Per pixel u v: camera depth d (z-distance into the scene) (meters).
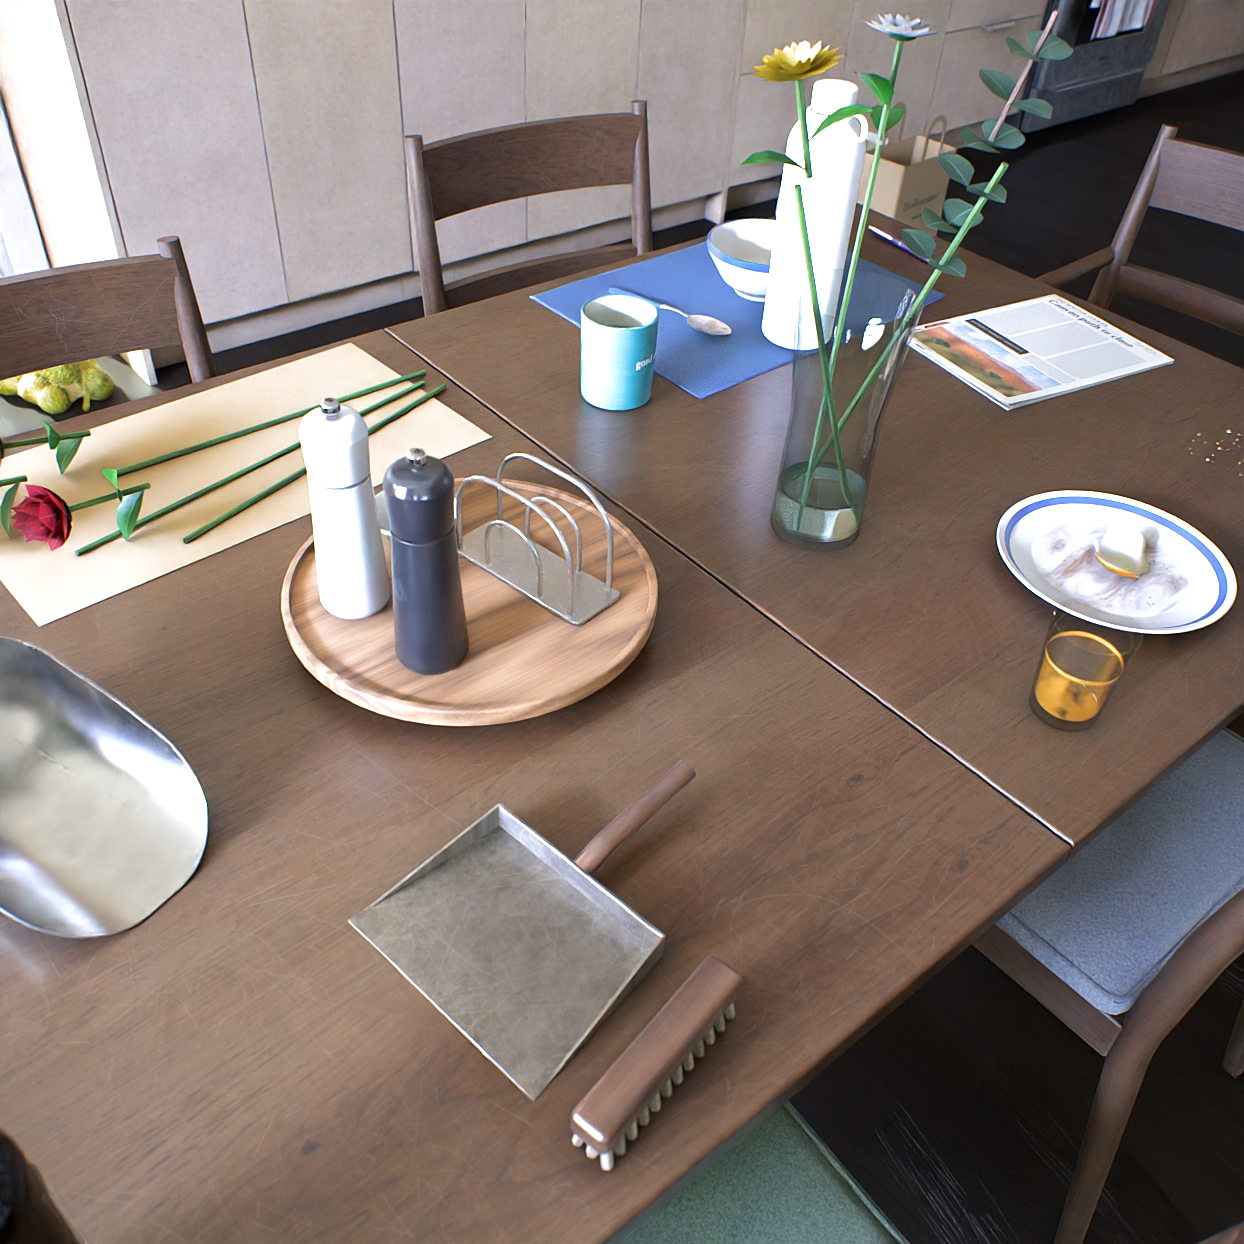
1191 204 1.772
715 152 3.405
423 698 0.831
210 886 0.735
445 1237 0.582
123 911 0.715
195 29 2.310
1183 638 0.978
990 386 1.290
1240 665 0.955
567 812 0.797
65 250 2.777
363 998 0.681
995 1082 1.459
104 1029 0.658
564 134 1.668
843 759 0.850
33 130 2.581
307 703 0.864
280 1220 0.584
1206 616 0.978
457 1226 0.587
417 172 1.542
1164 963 1.074
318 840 0.768
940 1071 1.467
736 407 1.236
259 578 0.973
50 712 0.810
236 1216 0.585
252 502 1.049
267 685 0.876
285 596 0.902
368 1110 0.630
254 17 2.370
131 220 2.429
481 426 1.178
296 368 1.247
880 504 1.109
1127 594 1.010
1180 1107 1.447
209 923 0.714
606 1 2.888
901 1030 1.508
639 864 0.767
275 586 0.966
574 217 3.194
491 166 1.629
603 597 0.923
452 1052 0.658
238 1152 0.609
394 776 0.814
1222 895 1.139
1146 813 1.205
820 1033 0.680
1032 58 0.734
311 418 0.802
